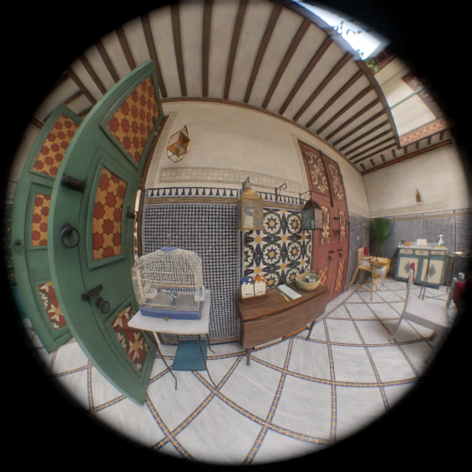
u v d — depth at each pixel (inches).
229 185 33.44
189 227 29.98
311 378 11.22
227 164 33.54
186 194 29.99
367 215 68.37
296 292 29.35
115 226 16.49
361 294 41.31
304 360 18.45
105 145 8.83
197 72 18.44
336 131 41.79
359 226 59.08
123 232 19.25
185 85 23.58
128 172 18.94
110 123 7.45
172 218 28.79
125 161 16.35
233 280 32.48
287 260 37.61
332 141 53.16
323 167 47.91
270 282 35.62
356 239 56.34
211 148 32.33
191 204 30.31
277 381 13.41
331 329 27.70
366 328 18.41
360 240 59.26
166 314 13.56
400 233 37.12
